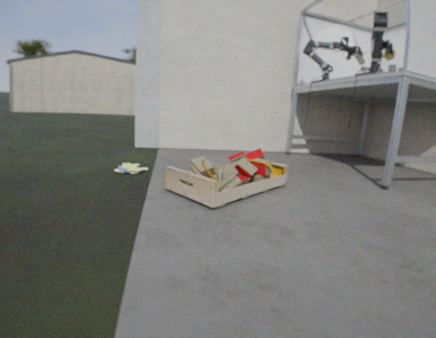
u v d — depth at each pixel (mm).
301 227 873
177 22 2250
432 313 444
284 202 1125
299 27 2374
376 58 1567
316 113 2758
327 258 677
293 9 2433
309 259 670
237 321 443
